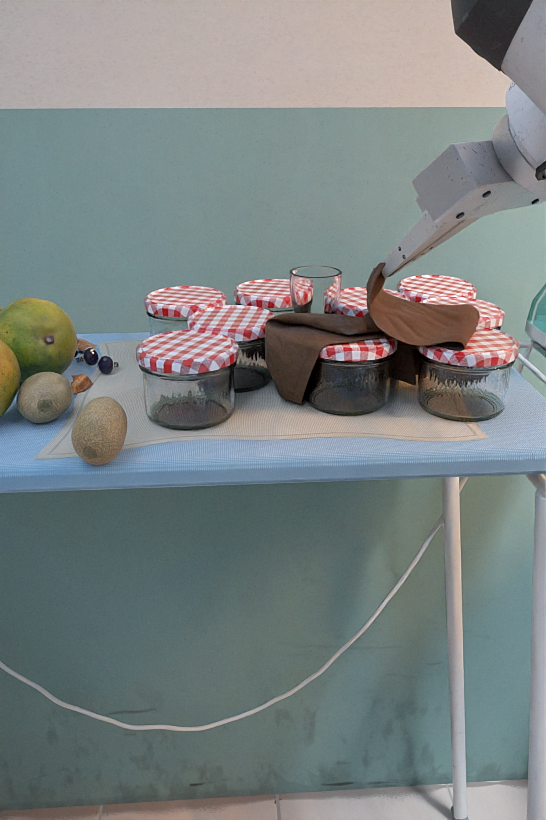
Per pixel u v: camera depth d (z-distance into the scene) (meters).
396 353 0.676
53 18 0.782
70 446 0.589
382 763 1.268
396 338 0.614
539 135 0.460
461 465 0.582
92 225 0.871
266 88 0.823
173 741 1.214
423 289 0.788
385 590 1.118
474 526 1.081
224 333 0.658
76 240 0.877
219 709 1.193
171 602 1.100
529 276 0.932
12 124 0.821
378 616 1.137
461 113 0.848
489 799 1.271
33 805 1.253
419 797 1.274
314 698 1.197
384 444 0.593
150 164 0.847
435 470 0.582
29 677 1.140
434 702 1.218
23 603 1.083
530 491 1.063
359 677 1.185
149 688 1.165
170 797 1.267
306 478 0.577
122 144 0.837
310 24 0.800
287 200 0.874
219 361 0.592
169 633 1.123
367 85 0.829
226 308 0.725
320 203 0.878
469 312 0.650
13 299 0.900
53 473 0.561
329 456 0.577
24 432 0.615
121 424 0.549
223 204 0.871
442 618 1.147
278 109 0.833
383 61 0.820
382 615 1.137
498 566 1.114
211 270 0.902
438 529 1.079
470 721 1.242
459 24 0.357
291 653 1.156
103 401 0.552
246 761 1.244
